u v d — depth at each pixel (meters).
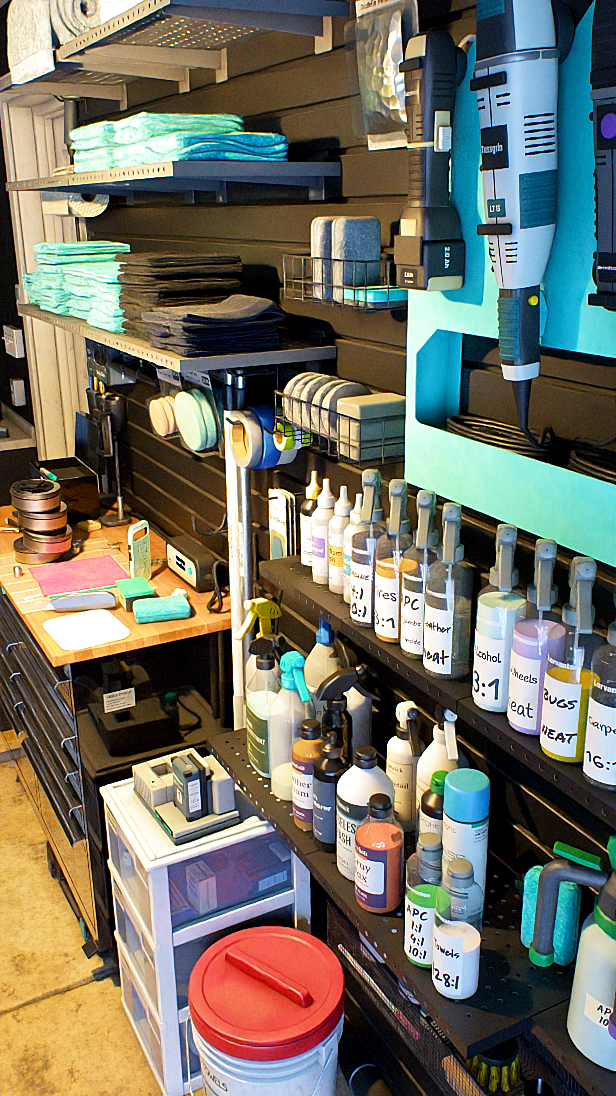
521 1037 1.613
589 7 1.025
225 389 2.021
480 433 1.312
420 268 1.253
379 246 1.514
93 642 2.107
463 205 1.260
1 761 3.440
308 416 1.661
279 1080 1.823
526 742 1.172
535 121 1.042
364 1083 1.924
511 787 1.510
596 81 0.918
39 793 2.772
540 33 1.014
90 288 2.096
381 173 1.542
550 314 1.152
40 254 2.359
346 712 1.659
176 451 2.614
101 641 2.112
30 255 3.842
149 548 2.442
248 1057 1.798
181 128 1.703
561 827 1.417
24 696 2.560
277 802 1.727
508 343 1.141
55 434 4.092
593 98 0.933
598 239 0.982
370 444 1.526
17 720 2.804
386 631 1.434
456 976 1.276
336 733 1.550
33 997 2.418
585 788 1.079
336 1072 1.979
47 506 2.532
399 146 1.447
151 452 2.804
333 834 1.575
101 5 1.838
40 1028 2.326
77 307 2.220
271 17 1.572
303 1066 1.840
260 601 1.806
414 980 1.327
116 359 2.713
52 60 1.939
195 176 1.618
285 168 1.595
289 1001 1.877
